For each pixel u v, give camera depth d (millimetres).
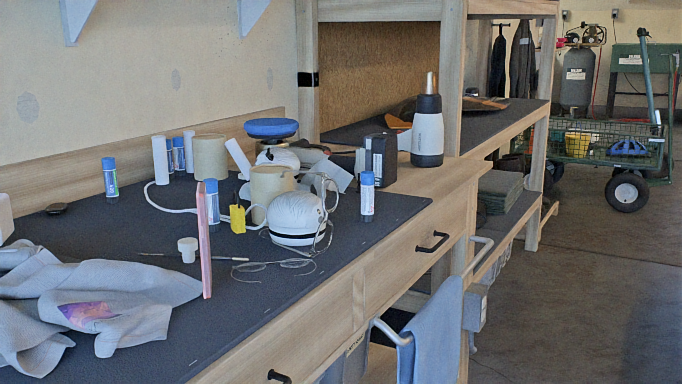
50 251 999
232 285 865
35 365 663
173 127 1551
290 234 989
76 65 1283
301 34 1972
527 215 2934
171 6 1495
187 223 1131
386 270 1166
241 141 1771
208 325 753
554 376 2141
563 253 3254
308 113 2032
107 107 1364
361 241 1033
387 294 1185
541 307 2648
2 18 1136
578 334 2423
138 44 1420
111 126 1380
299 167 1377
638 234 3535
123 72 1391
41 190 1225
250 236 1060
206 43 1620
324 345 975
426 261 1367
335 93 2250
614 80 7481
